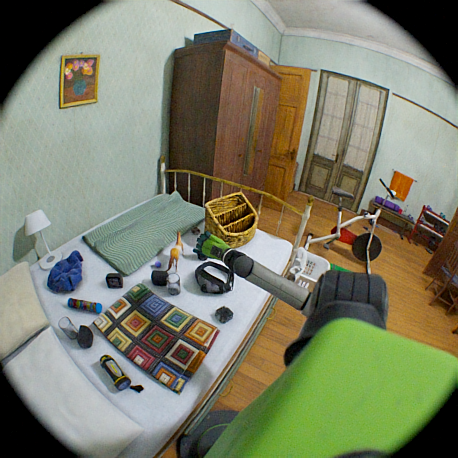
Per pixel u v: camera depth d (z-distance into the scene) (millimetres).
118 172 1469
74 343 619
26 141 664
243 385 1130
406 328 1489
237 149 1947
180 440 752
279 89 2235
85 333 622
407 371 80
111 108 1132
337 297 204
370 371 86
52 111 736
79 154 1078
